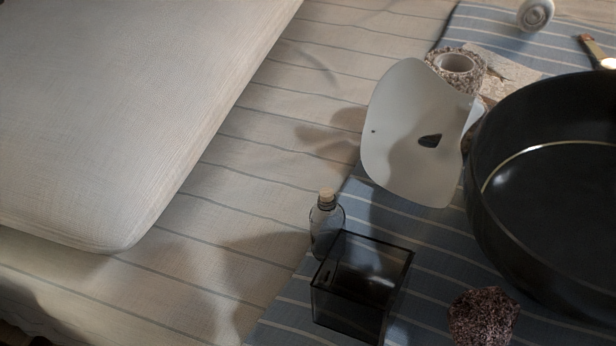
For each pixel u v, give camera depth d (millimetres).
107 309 584
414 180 617
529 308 528
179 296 582
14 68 620
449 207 610
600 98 606
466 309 488
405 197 618
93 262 620
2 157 562
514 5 836
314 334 533
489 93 700
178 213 651
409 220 605
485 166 611
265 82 783
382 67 779
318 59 800
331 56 804
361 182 644
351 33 829
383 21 845
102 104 576
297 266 590
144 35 631
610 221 566
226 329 552
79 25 653
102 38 630
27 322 747
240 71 677
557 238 560
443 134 579
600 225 565
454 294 545
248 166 684
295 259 596
